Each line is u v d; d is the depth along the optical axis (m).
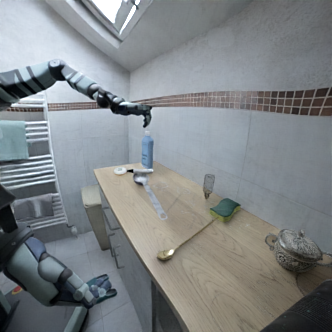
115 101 0.506
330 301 0.178
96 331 0.744
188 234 0.429
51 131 1.076
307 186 0.359
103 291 0.187
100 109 1.256
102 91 0.448
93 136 1.296
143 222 0.471
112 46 0.968
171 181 0.777
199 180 0.751
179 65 0.740
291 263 0.275
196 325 0.208
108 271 1.113
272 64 0.385
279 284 0.269
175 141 0.866
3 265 0.153
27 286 0.149
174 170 0.916
